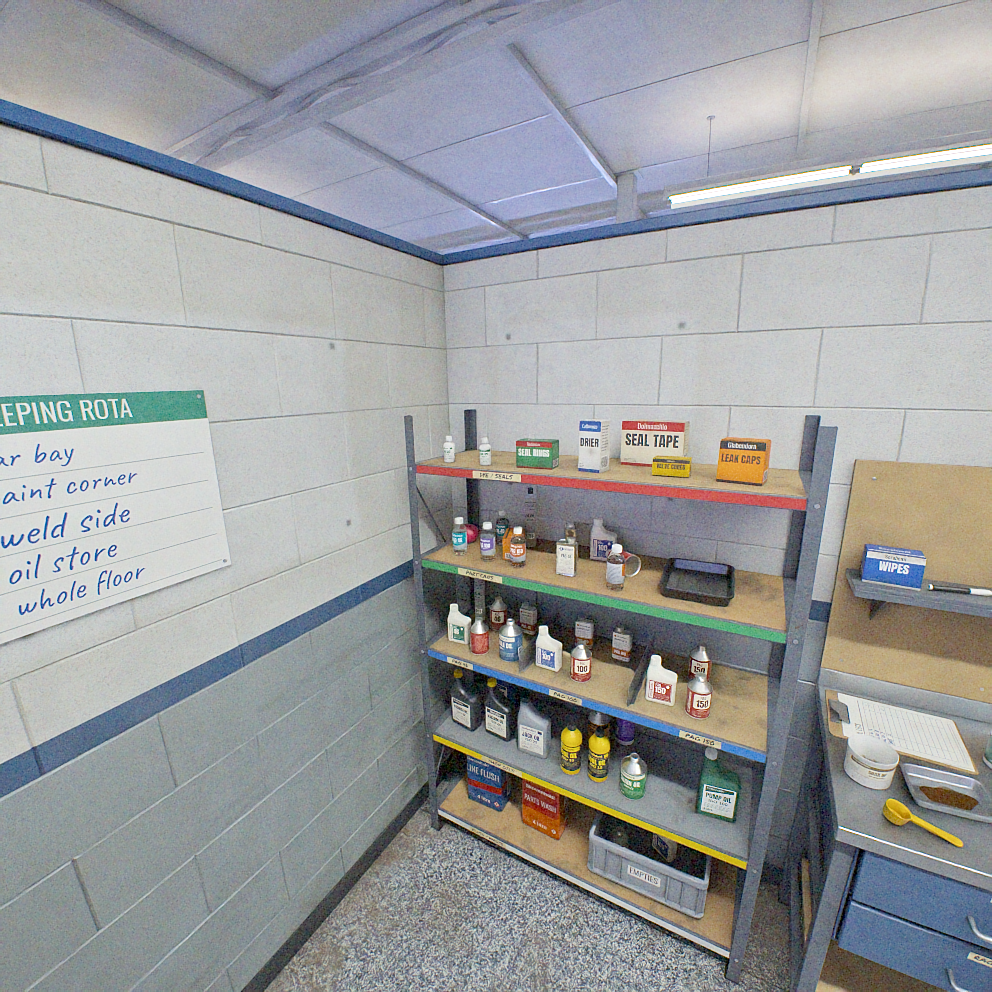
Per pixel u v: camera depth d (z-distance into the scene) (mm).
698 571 1489
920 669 1308
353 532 1564
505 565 1583
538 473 1375
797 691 1517
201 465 1101
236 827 1279
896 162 2866
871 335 1230
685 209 5045
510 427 1833
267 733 1343
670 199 3545
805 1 2178
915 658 1309
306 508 1389
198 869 1193
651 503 1628
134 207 928
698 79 2815
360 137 3459
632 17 2312
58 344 850
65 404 863
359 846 1743
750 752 1229
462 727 1867
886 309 1202
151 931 1092
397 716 1872
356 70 2520
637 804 1500
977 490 1164
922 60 2564
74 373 876
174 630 1090
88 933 971
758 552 1488
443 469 1530
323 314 1368
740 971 1383
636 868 1560
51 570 869
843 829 969
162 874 1108
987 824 954
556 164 3973
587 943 1529
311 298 1326
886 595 1174
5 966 845
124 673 1004
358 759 1695
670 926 1479
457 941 1542
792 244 1271
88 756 954
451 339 1878
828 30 2367
